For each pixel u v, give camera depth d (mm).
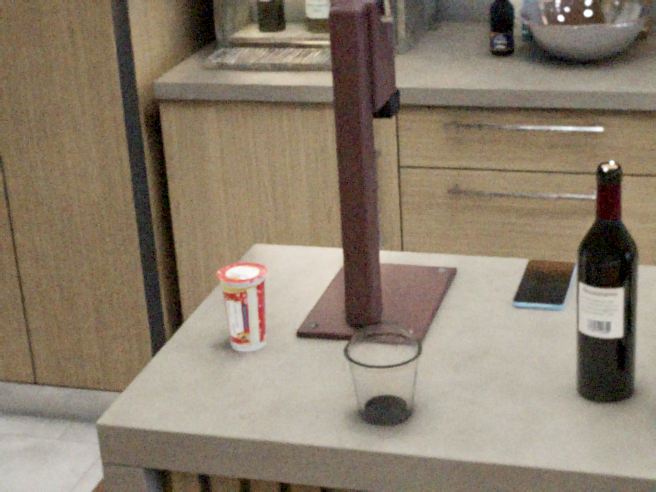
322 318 1958
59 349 3584
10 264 3526
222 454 1697
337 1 1798
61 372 3611
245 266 1901
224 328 1975
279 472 1683
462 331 1919
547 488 1583
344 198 1850
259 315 1885
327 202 3312
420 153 3195
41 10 3224
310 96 3198
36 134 3356
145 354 3512
